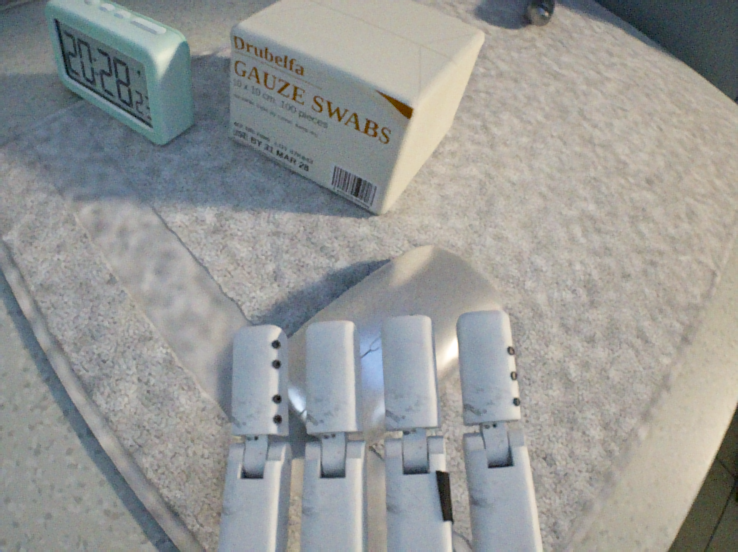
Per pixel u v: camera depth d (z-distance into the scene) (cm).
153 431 18.7
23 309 20.3
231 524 11.0
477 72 38.0
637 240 30.4
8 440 17.3
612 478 20.8
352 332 13.2
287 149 26.5
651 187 34.2
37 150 25.7
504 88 37.4
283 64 22.6
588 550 19.1
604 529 19.8
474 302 22.4
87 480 17.3
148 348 20.6
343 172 25.7
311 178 27.2
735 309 29.4
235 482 11.7
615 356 24.8
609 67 44.7
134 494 17.5
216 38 35.4
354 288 22.1
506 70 39.2
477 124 33.8
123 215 24.2
